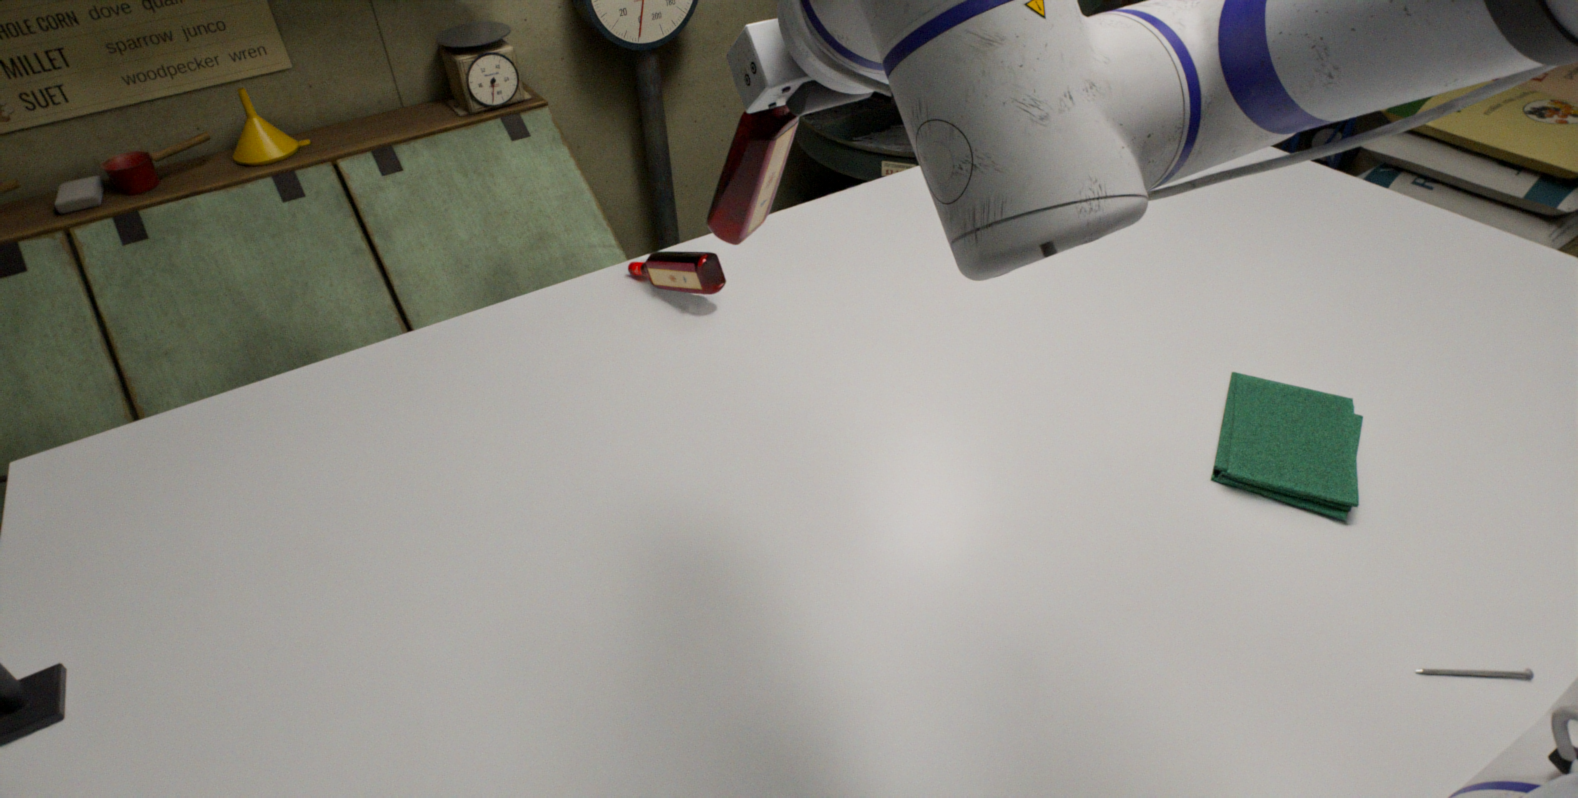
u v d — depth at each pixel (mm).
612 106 2133
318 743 749
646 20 1933
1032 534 890
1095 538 882
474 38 1764
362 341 1581
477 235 1712
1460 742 701
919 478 960
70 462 1050
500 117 1829
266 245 1595
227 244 1577
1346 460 916
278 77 1729
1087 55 429
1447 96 2580
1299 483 894
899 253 1334
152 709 782
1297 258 1269
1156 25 453
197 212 1583
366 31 1770
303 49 1727
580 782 711
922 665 779
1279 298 1193
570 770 719
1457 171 2547
